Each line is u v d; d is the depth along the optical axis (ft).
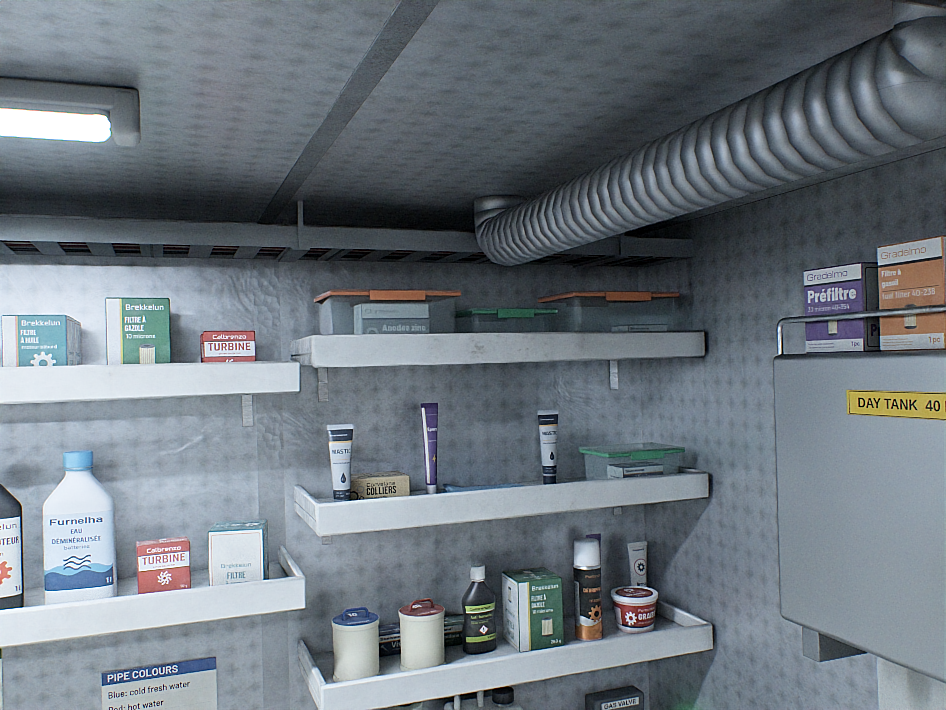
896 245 3.149
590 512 5.801
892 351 3.105
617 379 5.872
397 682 4.453
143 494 4.780
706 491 5.169
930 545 2.937
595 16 2.140
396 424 5.317
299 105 2.805
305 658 4.773
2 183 3.835
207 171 3.705
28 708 4.557
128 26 2.128
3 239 3.941
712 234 5.150
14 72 2.431
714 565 5.205
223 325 4.950
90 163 3.510
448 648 5.128
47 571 4.109
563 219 3.537
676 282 5.521
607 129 3.195
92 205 4.392
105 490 4.238
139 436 4.777
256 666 4.988
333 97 2.731
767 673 4.766
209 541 4.253
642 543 5.759
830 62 2.166
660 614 5.661
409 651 4.739
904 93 1.918
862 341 3.318
